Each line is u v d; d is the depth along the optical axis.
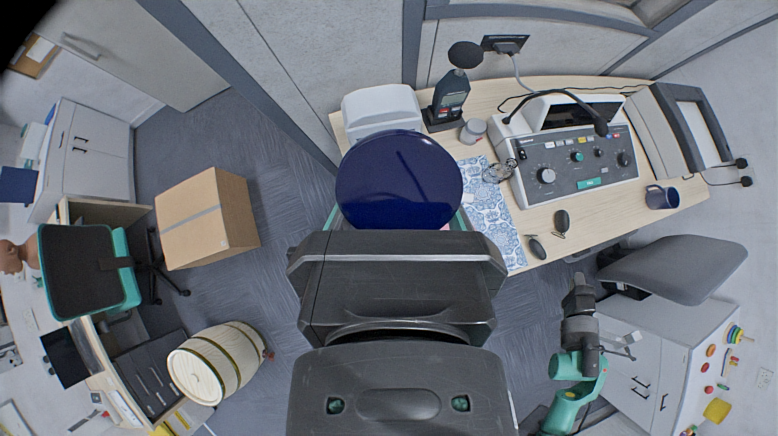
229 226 1.016
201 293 1.273
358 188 0.166
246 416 1.377
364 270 0.121
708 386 0.689
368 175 0.162
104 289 0.581
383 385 0.066
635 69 0.580
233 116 1.176
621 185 0.669
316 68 0.387
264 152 1.233
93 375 0.522
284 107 0.483
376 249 0.129
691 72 0.498
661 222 1.093
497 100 0.610
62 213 0.443
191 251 0.964
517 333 1.476
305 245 0.129
